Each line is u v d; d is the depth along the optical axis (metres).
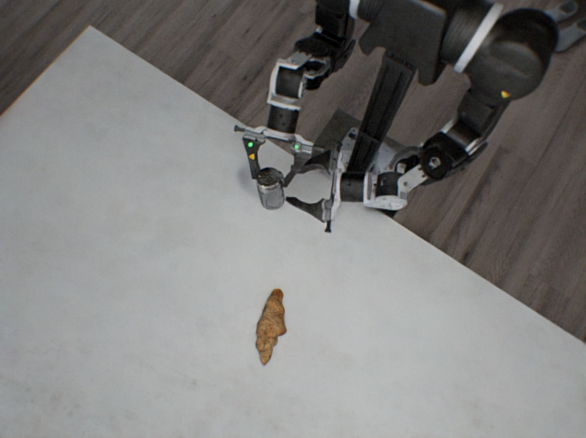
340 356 0.830
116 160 0.955
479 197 1.725
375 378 0.817
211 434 0.794
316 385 0.815
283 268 0.880
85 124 0.982
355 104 1.854
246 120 1.840
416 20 0.538
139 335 0.847
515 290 1.617
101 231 0.909
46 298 0.870
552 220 1.693
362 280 0.871
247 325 0.849
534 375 0.814
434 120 1.827
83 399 0.814
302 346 0.836
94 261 0.890
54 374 0.828
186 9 2.012
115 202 0.927
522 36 0.509
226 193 0.929
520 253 1.657
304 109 1.851
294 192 0.927
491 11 0.523
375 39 0.616
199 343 0.840
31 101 1.002
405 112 1.840
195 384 0.819
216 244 0.897
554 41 0.534
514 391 0.807
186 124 0.978
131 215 0.918
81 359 0.835
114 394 0.816
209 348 0.838
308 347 0.835
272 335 0.802
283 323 0.819
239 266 0.883
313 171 0.941
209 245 0.897
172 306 0.862
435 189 1.738
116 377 0.825
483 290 0.861
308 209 0.699
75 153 0.962
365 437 0.788
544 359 0.822
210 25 1.984
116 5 2.025
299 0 2.017
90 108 0.994
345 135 1.297
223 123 0.978
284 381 0.818
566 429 0.787
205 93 1.881
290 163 0.947
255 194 0.927
